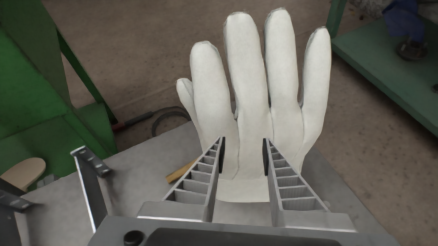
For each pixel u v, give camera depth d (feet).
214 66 0.659
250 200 1.200
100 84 5.658
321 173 1.272
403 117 4.556
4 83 2.068
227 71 5.558
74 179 1.365
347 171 4.088
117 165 1.391
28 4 2.638
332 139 4.428
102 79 5.742
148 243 0.222
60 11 7.501
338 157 4.234
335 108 4.784
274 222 0.435
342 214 0.359
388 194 3.838
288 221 0.347
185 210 0.365
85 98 5.457
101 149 3.060
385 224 3.613
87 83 4.143
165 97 5.286
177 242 0.223
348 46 4.725
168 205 0.374
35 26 2.543
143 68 5.832
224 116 0.708
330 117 4.682
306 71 0.726
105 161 1.411
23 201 1.245
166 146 1.433
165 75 5.647
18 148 4.112
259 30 6.250
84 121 2.751
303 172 1.282
